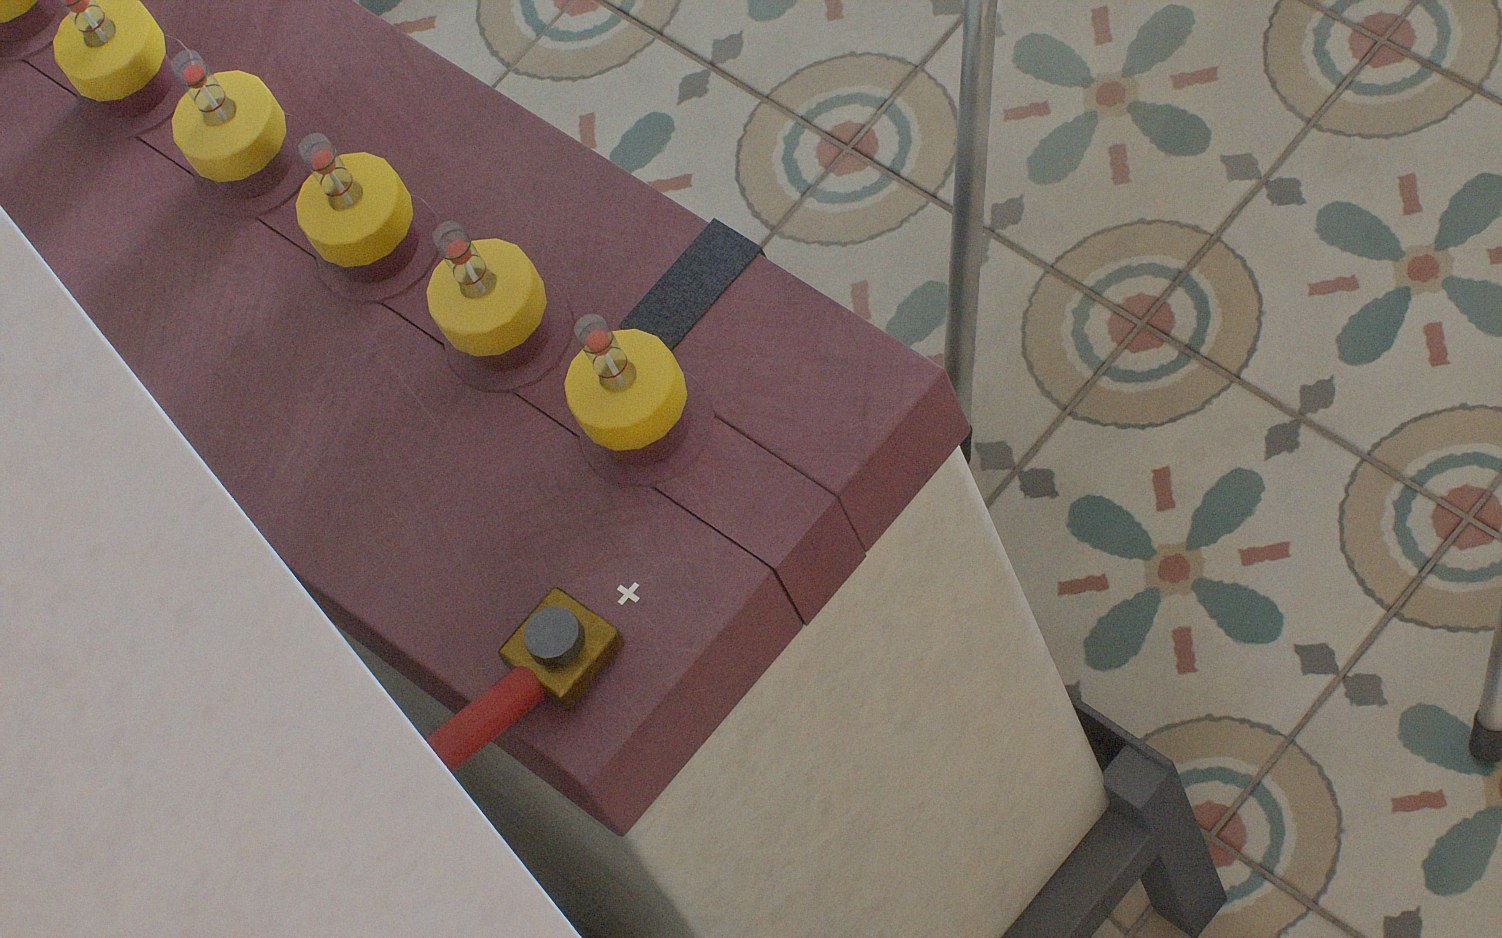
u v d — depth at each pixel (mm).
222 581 751
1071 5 2002
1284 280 1885
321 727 803
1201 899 1708
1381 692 1763
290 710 791
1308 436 1839
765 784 1378
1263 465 1838
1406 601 1783
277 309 1408
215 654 761
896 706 1426
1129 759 1615
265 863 813
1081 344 1899
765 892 1422
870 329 1334
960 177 1758
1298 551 1810
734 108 2028
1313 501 1821
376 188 1378
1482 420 1818
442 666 1313
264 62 1468
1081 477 1861
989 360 1908
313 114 1449
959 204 1768
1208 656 1796
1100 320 1903
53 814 747
